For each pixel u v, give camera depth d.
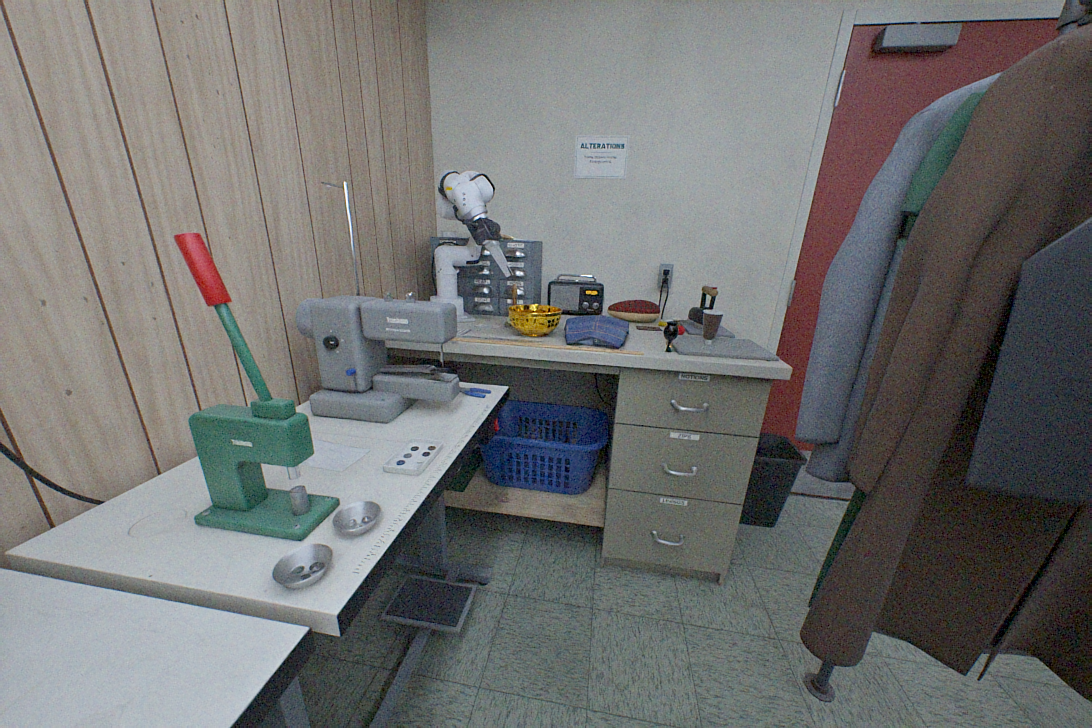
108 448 0.668
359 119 1.230
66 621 0.445
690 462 1.262
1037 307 0.443
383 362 1.048
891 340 0.580
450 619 1.128
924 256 0.515
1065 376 0.442
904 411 0.539
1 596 0.472
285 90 0.954
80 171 0.604
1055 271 0.431
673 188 1.626
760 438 1.820
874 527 0.601
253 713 0.380
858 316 0.683
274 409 0.544
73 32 0.583
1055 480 0.470
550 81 1.573
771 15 1.403
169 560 0.533
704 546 1.355
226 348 0.861
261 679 0.395
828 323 0.713
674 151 1.583
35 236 0.563
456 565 1.403
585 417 1.808
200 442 0.572
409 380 0.981
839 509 1.881
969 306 0.490
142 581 0.506
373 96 1.288
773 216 1.601
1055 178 0.441
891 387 0.544
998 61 1.351
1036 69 0.427
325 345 0.926
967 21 1.333
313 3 1.015
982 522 0.610
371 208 1.328
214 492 0.601
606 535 1.404
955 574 0.653
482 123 1.660
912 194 0.568
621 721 1.001
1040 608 0.682
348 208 1.073
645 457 1.282
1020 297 0.451
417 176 1.613
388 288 1.471
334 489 0.698
